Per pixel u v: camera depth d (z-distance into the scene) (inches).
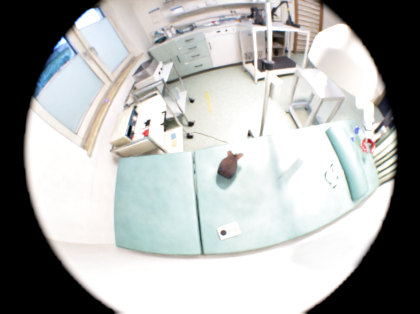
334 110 33.73
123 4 28.45
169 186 27.65
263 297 6.05
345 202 16.63
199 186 27.50
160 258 21.22
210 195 26.11
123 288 6.50
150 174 28.88
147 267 15.16
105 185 31.56
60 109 18.42
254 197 23.83
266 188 23.97
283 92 64.04
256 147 28.26
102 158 32.62
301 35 62.59
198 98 76.26
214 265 17.68
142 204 25.47
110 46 36.52
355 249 4.68
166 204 25.75
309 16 41.48
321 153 23.36
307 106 52.85
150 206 25.37
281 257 14.68
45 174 11.24
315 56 6.16
